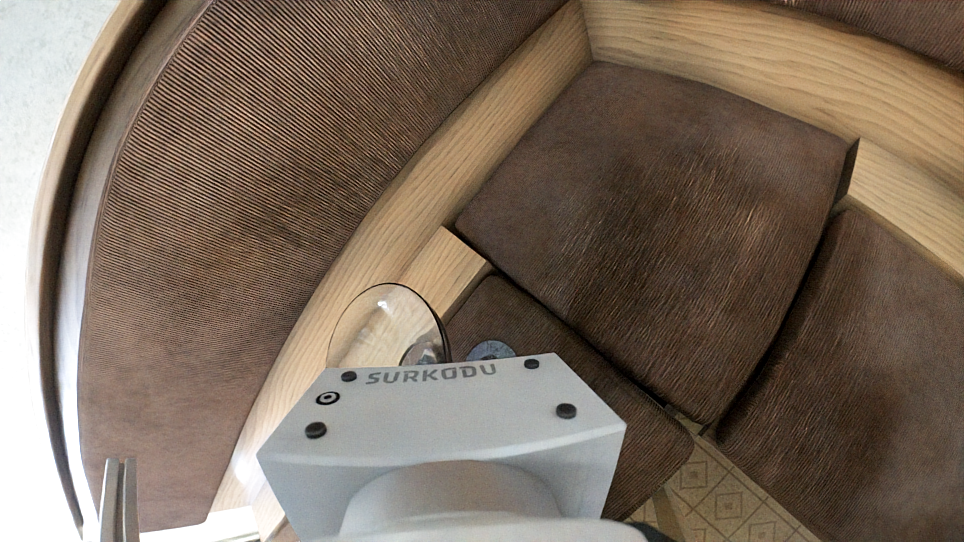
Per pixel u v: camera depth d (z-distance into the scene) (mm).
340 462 52
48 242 79
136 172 112
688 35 239
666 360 224
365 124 223
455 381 90
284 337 295
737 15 170
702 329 216
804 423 140
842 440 113
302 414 67
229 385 264
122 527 74
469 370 98
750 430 165
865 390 112
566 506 63
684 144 267
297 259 253
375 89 208
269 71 144
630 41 313
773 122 216
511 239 349
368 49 180
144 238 136
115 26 58
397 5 168
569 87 392
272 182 194
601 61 380
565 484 61
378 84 206
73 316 120
